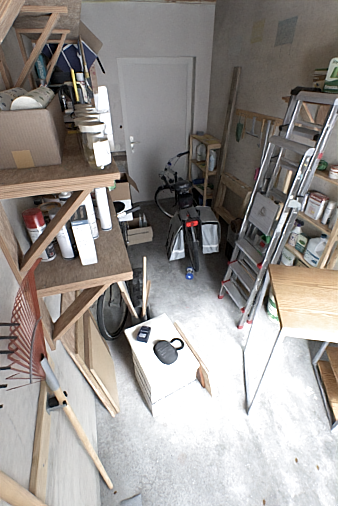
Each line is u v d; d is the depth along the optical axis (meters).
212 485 1.503
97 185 0.723
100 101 3.514
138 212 4.371
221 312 2.562
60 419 1.006
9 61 1.262
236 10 2.901
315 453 1.619
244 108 3.088
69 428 1.107
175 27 3.300
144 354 1.665
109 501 1.454
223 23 3.186
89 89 2.511
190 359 1.632
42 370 0.710
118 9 3.050
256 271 2.289
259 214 1.971
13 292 0.781
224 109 3.527
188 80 3.805
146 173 4.446
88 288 1.020
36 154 0.758
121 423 1.773
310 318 1.256
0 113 0.680
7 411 0.613
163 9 3.166
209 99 3.886
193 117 4.012
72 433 1.139
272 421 1.769
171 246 2.681
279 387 1.956
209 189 4.174
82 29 2.479
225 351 2.210
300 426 1.742
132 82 3.636
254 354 2.183
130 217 2.773
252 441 1.677
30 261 0.799
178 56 3.486
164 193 4.760
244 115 3.080
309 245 2.309
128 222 3.692
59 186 0.695
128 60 3.465
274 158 1.994
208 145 3.556
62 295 1.426
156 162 4.387
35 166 0.776
